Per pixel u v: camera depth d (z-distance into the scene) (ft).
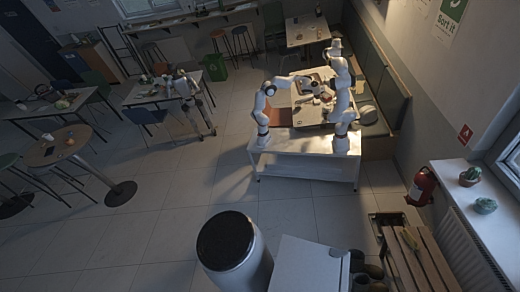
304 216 8.995
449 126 6.146
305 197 9.522
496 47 4.716
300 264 5.283
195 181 11.339
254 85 16.100
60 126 13.031
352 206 8.893
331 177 9.052
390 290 7.086
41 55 20.318
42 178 13.819
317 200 9.328
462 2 5.464
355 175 8.530
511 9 4.423
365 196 9.059
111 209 11.276
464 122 5.636
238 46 18.343
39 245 10.796
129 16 18.091
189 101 11.538
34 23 18.627
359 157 7.818
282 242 5.671
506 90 4.582
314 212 9.027
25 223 11.815
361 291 6.658
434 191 7.193
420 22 7.048
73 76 21.457
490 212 4.795
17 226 11.794
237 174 11.077
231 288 5.753
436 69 6.445
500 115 4.827
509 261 4.405
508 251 4.496
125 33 17.391
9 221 12.114
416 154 7.916
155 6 17.443
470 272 5.665
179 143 13.548
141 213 10.743
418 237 6.464
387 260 7.134
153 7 17.489
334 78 6.891
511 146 4.933
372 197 8.982
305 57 16.837
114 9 17.471
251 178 10.741
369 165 9.937
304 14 15.776
